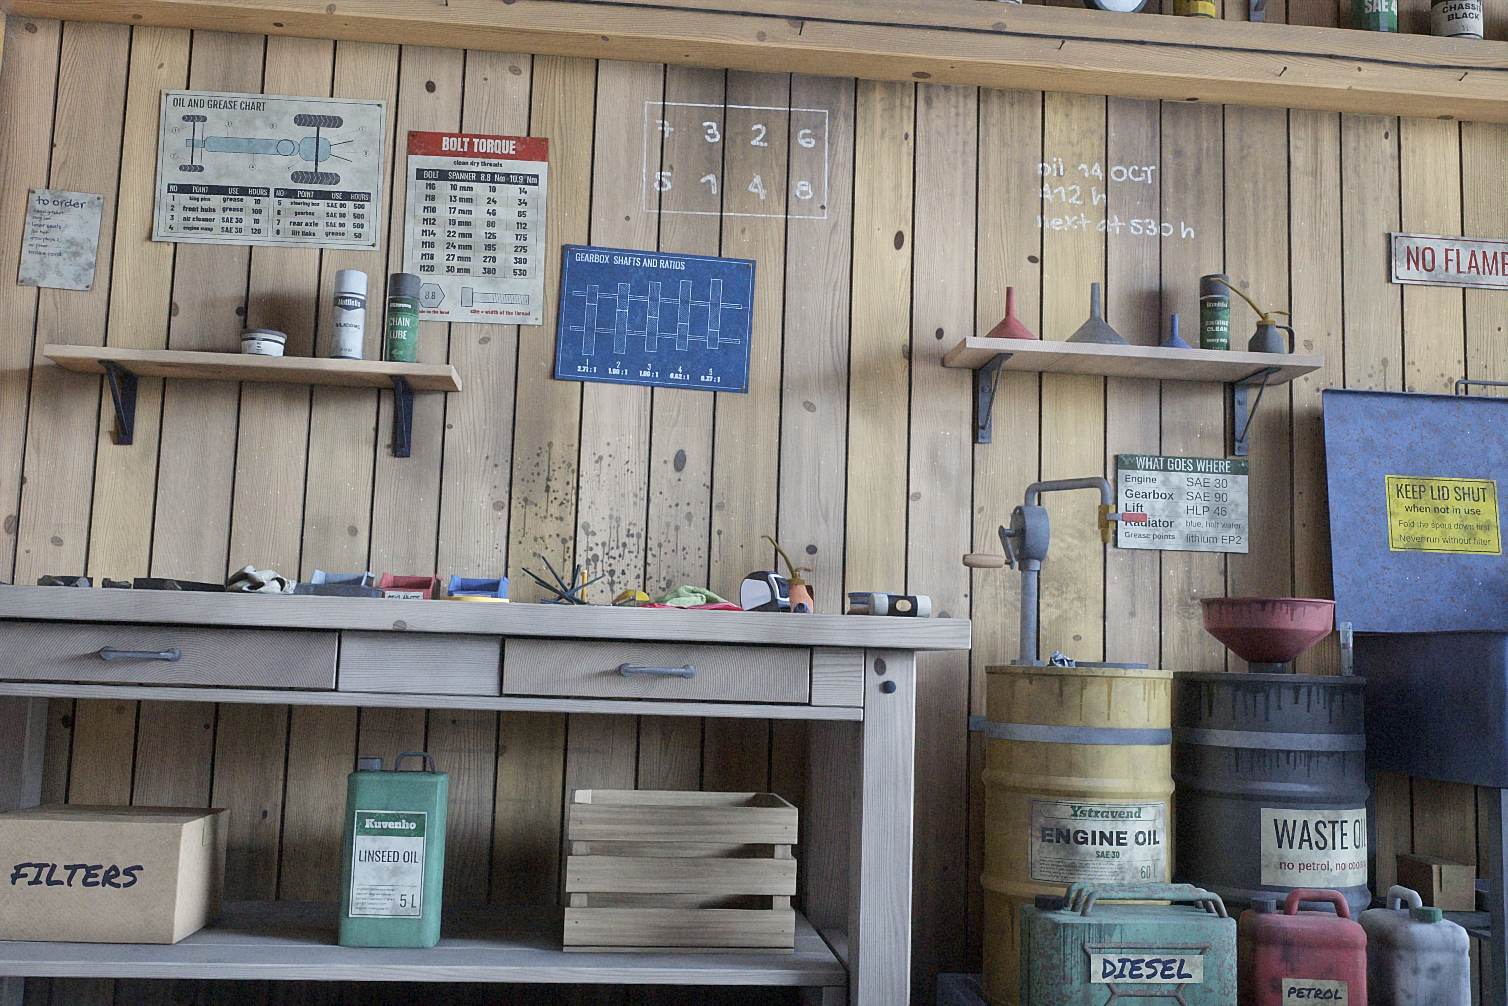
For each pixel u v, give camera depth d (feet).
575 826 7.961
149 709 9.448
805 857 9.512
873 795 7.564
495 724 9.661
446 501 9.790
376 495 9.745
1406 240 10.675
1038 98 10.532
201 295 9.774
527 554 9.807
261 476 9.682
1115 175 10.523
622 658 7.463
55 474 9.555
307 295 9.844
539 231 10.045
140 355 9.141
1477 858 10.242
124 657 7.219
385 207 9.965
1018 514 9.352
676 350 10.047
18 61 9.824
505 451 9.867
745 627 7.432
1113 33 10.160
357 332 9.499
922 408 10.186
